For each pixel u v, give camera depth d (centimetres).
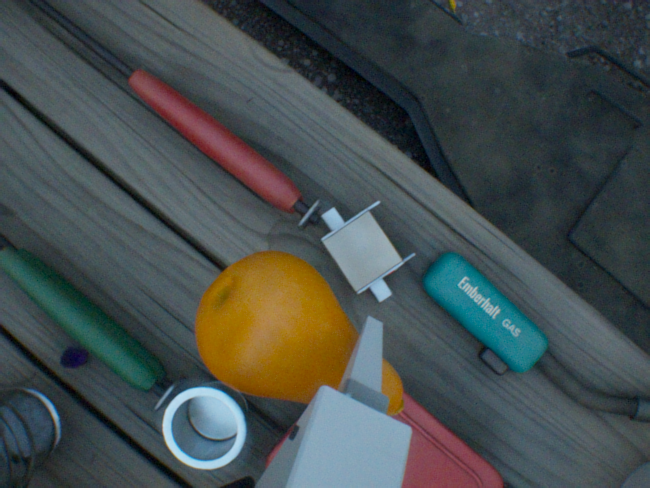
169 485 61.8
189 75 62.7
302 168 62.4
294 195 56.9
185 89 62.7
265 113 62.5
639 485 58.6
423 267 62.1
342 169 62.4
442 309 62.0
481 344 61.9
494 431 61.7
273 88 62.6
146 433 61.9
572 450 61.6
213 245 62.3
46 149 62.6
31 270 57.2
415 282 62.1
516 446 61.6
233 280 34.7
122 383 62.1
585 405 59.8
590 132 123.3
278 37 137.5
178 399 55.1
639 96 123.4
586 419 61.6
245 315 33.2
